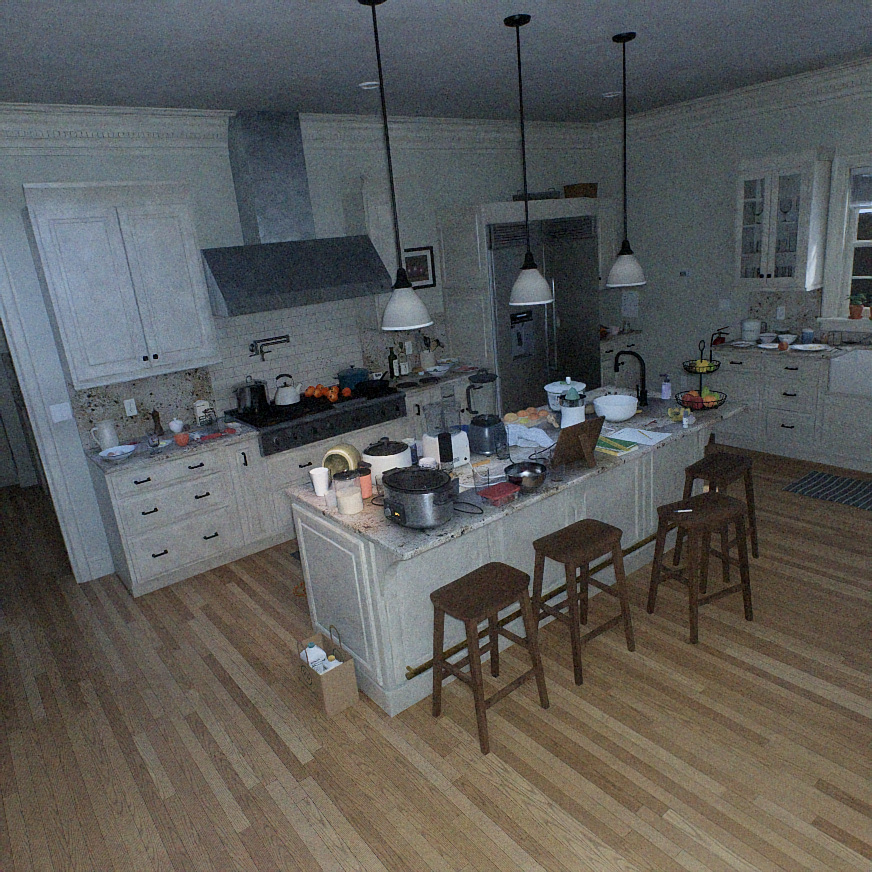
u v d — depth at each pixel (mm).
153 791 2689
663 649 3259
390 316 2871
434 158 5741
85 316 3986
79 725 3124
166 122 4292
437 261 5956
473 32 3182
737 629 3358
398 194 5580
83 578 4552
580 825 2351
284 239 4708
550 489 2985
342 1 2613
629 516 3890
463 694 3079
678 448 4092
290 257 4647
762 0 3124
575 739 2745
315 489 3174
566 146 6673
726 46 3941
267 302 4411
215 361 4535
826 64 4754
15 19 2472
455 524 2720
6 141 3854
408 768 2679
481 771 2629
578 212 6118
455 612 2595
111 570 4653
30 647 3822
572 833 2323
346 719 2991
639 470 3867
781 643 3218
